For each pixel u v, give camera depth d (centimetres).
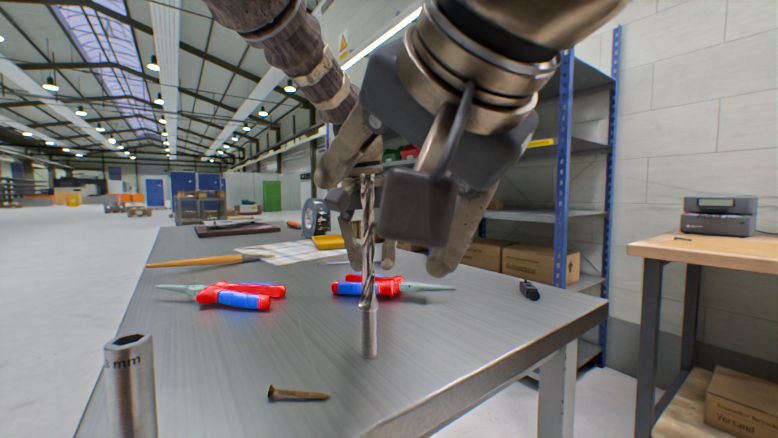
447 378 26.4
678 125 152.0
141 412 17.6
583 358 170.2
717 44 140.1
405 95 14.3
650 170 161.7
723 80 139.0
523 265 174.8
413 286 46.6
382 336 34.2
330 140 347.6
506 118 12.7
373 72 14.5
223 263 68.0
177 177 1338.9
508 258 182.3
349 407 22.9
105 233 810.8
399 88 14.3
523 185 220.9
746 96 133.7
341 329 36.0
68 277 383.3
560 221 143.1
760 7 129.5
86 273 402.3
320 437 20.1
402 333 34.9
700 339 148.9
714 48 140.9
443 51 11.4
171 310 42.1
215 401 23.6
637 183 166.5
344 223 46.8
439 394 24.7
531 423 138.0
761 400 104.3
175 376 26.9
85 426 21.1
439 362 28.9
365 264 29.0
